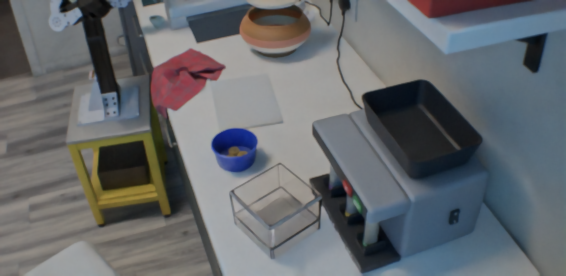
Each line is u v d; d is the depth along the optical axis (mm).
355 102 1400
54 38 3117
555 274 958
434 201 945
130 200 2229
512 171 1033
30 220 2333
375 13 1438
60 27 1650
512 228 1072
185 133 1346
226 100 1435
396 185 947
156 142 2467
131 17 2690
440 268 1013
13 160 2642
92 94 2059
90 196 2175
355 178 965
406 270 1016
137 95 2167
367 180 960
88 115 2085
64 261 1063
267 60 1573
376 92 1064
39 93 3077
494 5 644
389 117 1082
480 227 1082
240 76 1519
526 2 658
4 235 2267
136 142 2314
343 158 1004
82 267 1052
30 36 3042
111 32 3225
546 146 916
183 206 2374
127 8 2654
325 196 1145
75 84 3124
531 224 1006
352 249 1039
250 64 1562
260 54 1599
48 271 1044
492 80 1027
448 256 1033
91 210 2224
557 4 655
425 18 642
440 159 924
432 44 1208
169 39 1691
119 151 2276
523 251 1048
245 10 1767
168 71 1520
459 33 608
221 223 1126
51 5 1628
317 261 1044
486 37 626
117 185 2241
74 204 2401
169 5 1700
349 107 1395
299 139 1311
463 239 1062
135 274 2106
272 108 1401
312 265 1037
